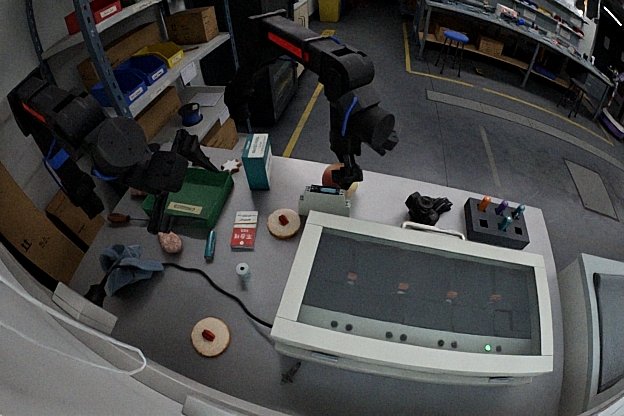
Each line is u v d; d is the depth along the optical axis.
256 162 0.590
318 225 0.458
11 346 0.085
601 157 1.987
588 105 2.833
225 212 0.628
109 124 0.249
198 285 0.518
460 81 2.677
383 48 3.197
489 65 3.112
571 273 0.470
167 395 0.246
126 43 0.919
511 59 2.914
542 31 2.452
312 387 0.404
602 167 1.882
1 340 0.076
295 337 0.348
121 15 0.606
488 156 1.888
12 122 0.587
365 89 0.404
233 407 0.244
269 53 0.524
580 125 2.355
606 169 1.868
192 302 0.496
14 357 0.076
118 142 0.258
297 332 0.352
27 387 0.061
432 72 2.777
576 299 0.426
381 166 1.813
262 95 1.862
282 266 0.543
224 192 0.630
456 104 2.343
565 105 2.638
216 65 1.726
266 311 0.487
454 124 2.134
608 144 2.187
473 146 1.957
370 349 0.335
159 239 0.556
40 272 0.841
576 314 0.410
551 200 1.612
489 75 2.877
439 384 0.392
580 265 0.441
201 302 0.496
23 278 0.319
